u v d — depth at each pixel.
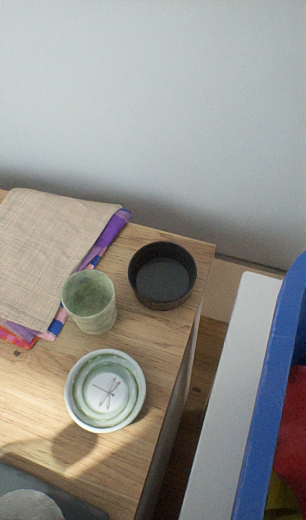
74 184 0.792
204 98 0.535
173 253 0.603
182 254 0.592
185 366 0.781
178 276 0.599
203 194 0.696
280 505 0.426
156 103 0.566
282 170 0.596
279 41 0.443
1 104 0.667
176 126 0.589
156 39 0.487
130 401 0.519
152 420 0.517
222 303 1.298
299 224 0.683
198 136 0.592
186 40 0.476
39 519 0.454
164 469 1.125
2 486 0.471
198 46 0.477
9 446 0.511
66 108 0.628
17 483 0.472
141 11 0.464
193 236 0.813
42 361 0.558
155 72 0.525
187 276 0.598
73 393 0.523
